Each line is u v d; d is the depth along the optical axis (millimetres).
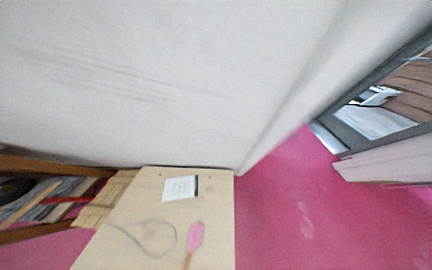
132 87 171
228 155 471
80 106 221
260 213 780
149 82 161
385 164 715
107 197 664
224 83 155
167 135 322
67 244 678
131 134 330
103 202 643
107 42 118
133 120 258
